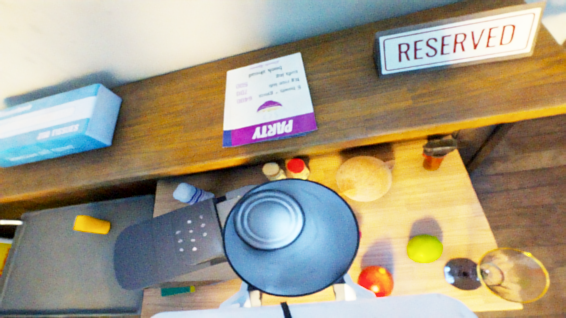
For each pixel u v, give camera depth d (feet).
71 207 3.409
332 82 1.234
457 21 0.989
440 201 2.191
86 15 1.222
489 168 4.762
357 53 1.269
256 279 0.766
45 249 3.299
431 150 1.982
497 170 4.714
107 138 1.410
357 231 0.743
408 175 2.345
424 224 2.151
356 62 1.248
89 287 2.918
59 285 3.028
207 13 1.255
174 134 1.351
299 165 2.379
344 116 1.143
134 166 1.331
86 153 1.464
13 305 3.077
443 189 2.223
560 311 3.724
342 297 0.744
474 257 1.971
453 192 2.194
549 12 1.342
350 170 2.113
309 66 1.311
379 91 1.151
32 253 3.327
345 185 2.122
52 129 1.367
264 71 1.354
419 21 1.255
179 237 1.583
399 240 2.149
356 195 2.127
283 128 1.179
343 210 0.803
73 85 1.639
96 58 1.458
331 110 1.172
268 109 1.245
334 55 1.300
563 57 1.005
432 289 1.955
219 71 1.461
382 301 0.612
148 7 1.208
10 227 5.011
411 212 2.214
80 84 1.635
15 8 1.164
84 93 1.426
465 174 2.227
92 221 2.964
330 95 1.207
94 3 1.173
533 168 4.579
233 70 1.415
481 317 3.933
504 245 4.231
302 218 1.369
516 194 4.483
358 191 2.088
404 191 2.298
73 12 1.204
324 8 1.267
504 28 0.986
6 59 1.420
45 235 3.394
